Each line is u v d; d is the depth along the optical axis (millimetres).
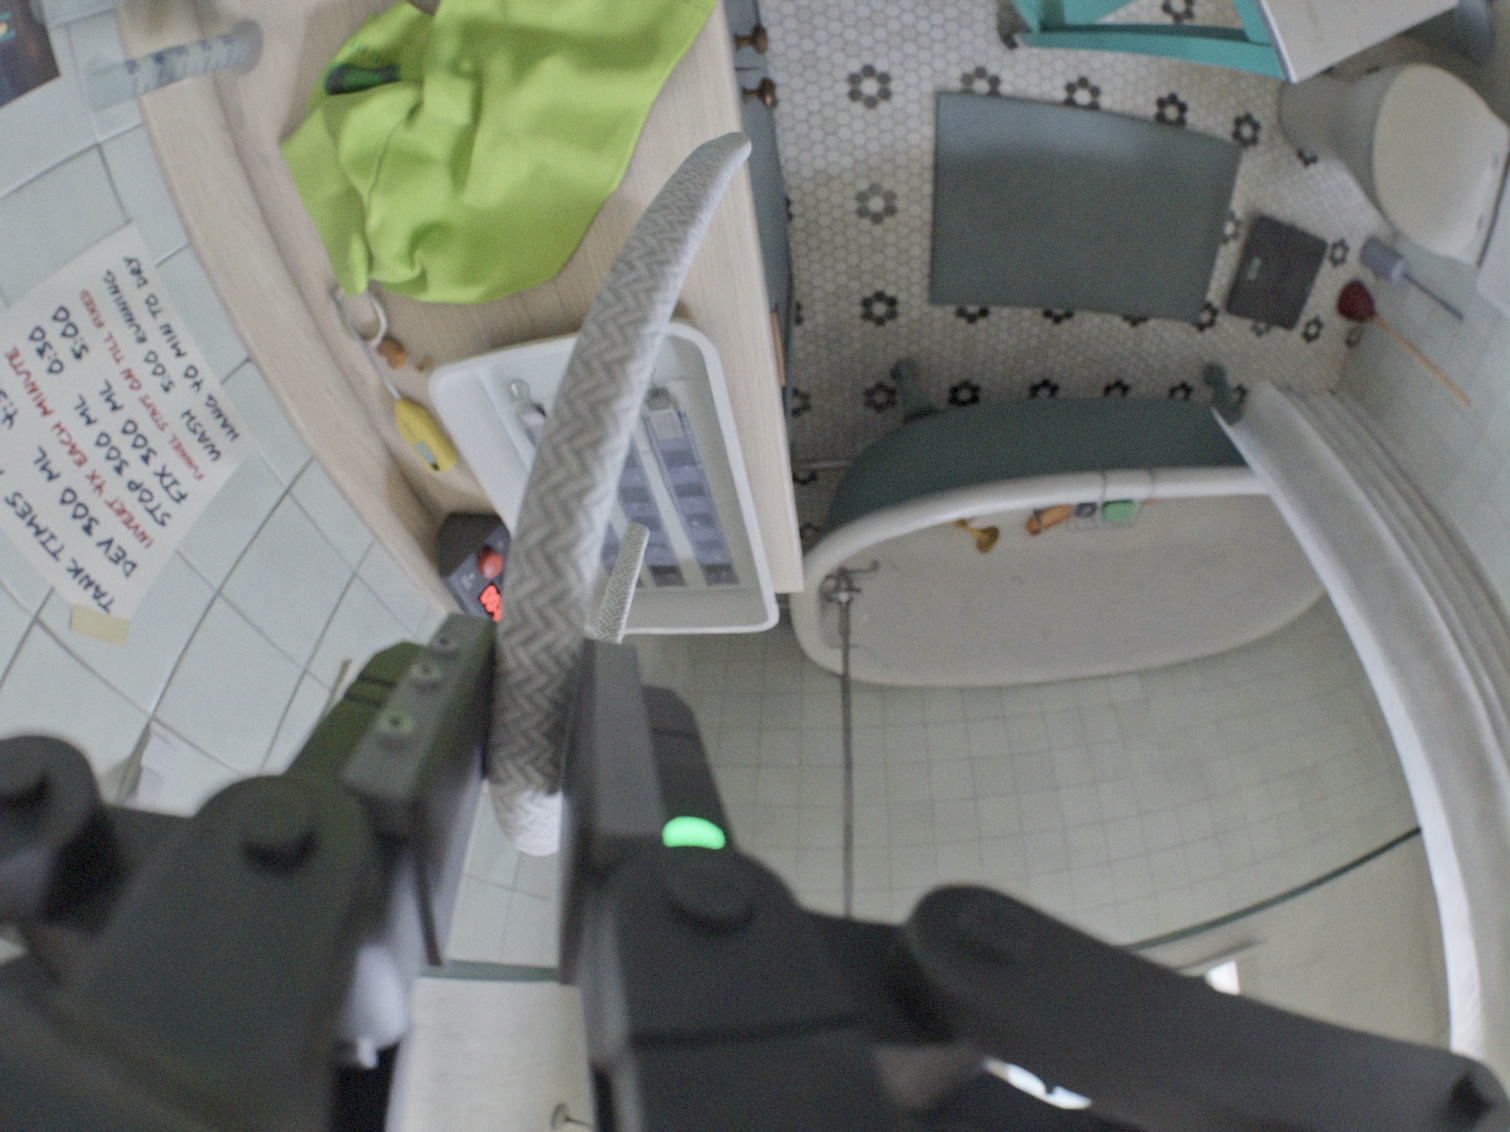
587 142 267
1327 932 684
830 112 919
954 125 903
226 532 290
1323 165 752
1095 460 941
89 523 171
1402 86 312
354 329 356
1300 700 1163
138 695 195
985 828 1158
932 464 1044
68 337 142
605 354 58
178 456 245
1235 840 961
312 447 372
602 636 172
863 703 1450
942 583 1528
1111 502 918
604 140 270
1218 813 1026
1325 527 605
